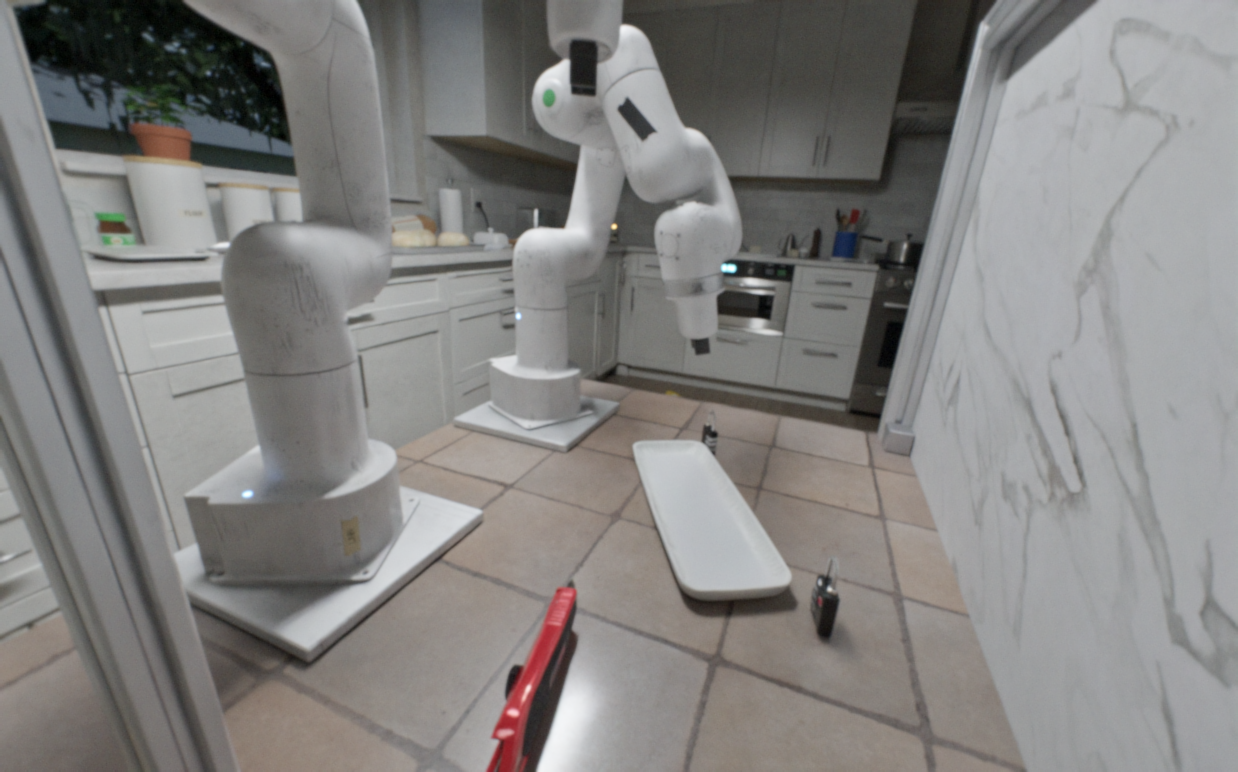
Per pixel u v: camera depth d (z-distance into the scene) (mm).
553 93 592
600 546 489
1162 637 222
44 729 292
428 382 1690
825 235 3299
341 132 428
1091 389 311
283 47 354
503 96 2210
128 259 964
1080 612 281
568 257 707
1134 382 272
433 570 442
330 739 297
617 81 555
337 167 436
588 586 435
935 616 425
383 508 432
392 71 2115
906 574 476
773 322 3001
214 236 1349
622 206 3727
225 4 297
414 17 2078
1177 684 209
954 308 652
